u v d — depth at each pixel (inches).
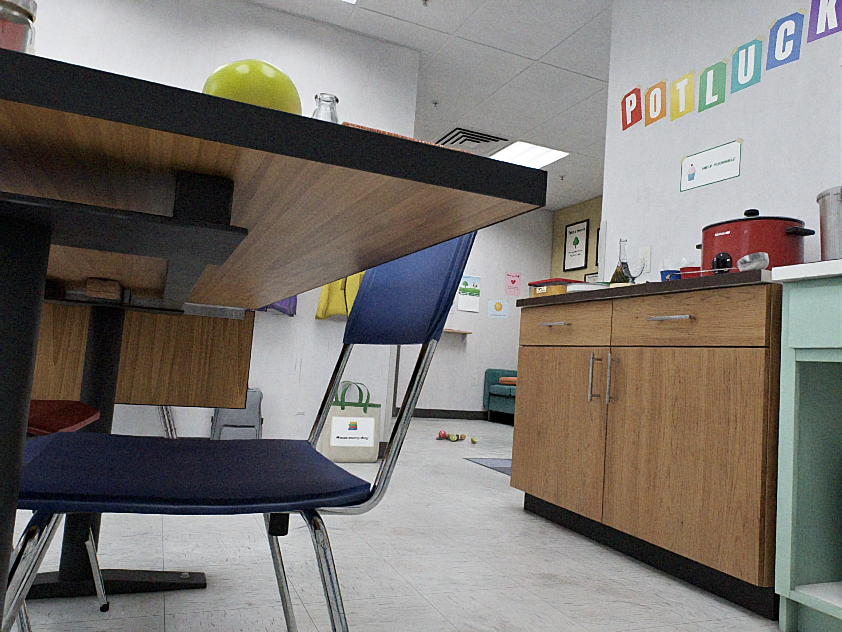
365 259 30.82
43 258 17.78
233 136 15.03
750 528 62.66
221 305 70.99
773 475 62.79
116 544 70.52
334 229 24.18
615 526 80.40
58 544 69.02
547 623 57.45
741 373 65.46
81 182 19.88
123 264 40.15
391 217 21.45
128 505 22.00
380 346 149.25
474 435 213.71
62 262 41.57
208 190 17.76
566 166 235.78
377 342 36.10
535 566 74.11
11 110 13.93
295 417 140.51
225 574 63.71
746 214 75.13
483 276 284.66
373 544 78.02
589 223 275.17
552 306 98.42
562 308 95.91
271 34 142.60
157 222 16.12
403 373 267.05
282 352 140.08
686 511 70.21
